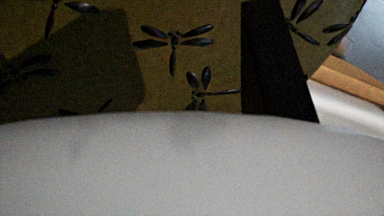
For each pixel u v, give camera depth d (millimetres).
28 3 70
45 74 79
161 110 90
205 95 90
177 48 81
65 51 77
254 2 58
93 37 76
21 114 84
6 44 74
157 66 83
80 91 83
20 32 73
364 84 222
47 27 73
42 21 73
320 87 214
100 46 78
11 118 84
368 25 249
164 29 78
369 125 223
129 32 77
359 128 241
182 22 78
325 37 86
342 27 86
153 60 82
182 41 81
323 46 88
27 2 70
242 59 63
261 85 52
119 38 78
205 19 79
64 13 72
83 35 76
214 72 87
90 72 81
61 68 79
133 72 83
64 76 80
